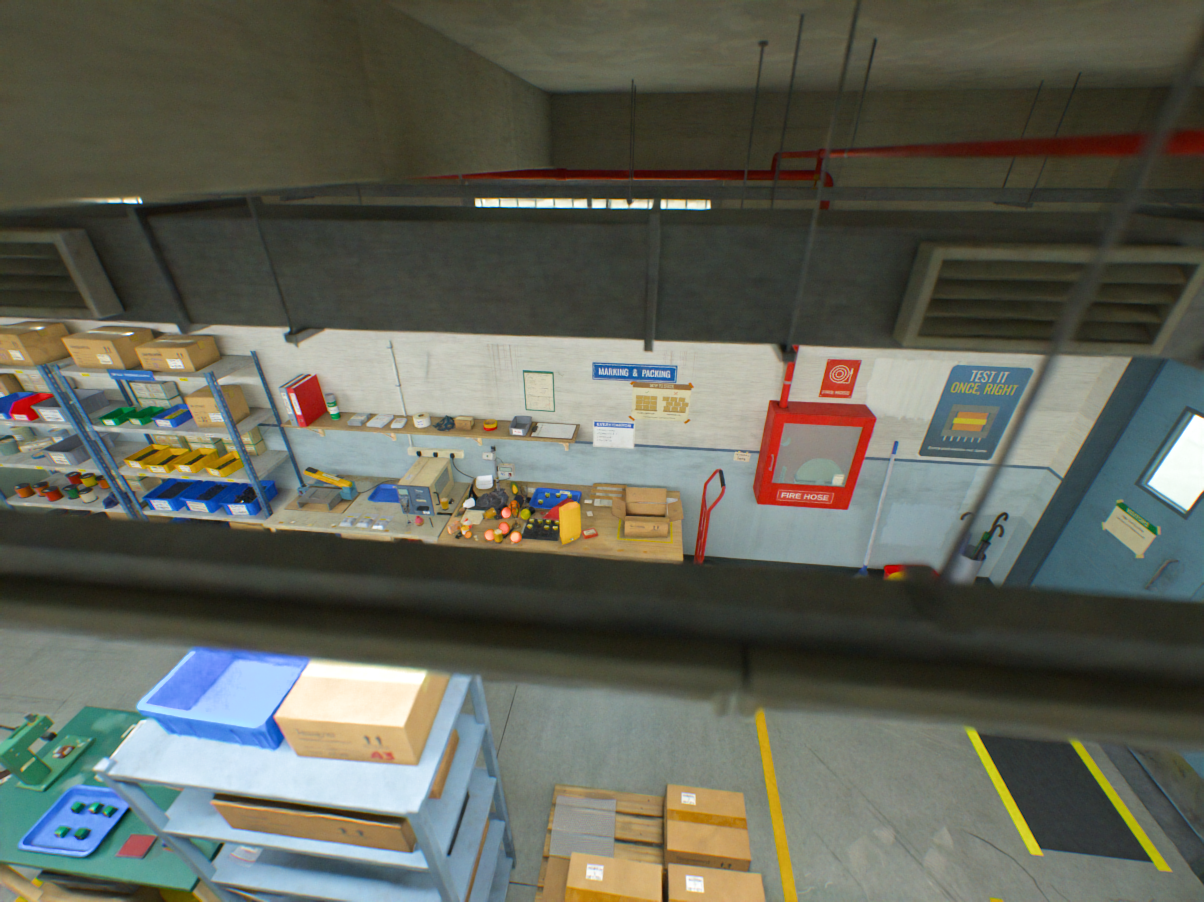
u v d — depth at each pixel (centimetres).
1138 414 305.5
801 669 46.3
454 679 164.5
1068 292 103.9
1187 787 267.0
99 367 352.0
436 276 121.8
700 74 208.7
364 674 143.8
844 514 392.4
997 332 108.6
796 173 270.9
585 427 378.4
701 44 153.9
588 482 404.1
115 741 229.7
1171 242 101.5
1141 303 105.5
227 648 55.2
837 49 160.9
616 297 119.5
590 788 270.1
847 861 252.6
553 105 276.5
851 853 255.5
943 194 231.4
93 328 377.5
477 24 131.1
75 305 129.8
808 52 165.5
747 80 224.7
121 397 412.7
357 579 50.0
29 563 54.6
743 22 129.1
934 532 391.6
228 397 365.5
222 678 164.5
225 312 133.0
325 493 387.5
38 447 418.8
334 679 142.5
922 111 260.0
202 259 126.2
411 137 126.5
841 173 277.8
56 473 461.5
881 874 248.0
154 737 148.0
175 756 143.3
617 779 285.9
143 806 150.1
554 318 123.9
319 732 135.2
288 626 50.6
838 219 116.8
